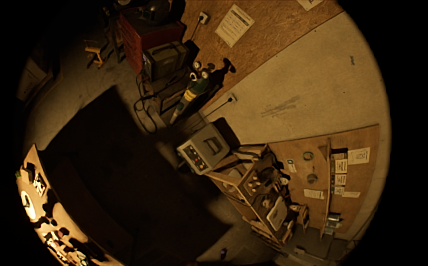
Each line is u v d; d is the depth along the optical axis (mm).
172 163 1516
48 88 704
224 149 1193
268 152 1041
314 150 640
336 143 449
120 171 1223
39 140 602
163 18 634
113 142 1238
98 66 1164
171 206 1406
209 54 919
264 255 1989
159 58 734
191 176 1590
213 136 1163
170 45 738
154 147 1453
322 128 527
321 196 706
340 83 288
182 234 1373
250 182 881
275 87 684
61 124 877
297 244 948
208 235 1522
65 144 892
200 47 926
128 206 1174
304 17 228
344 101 311
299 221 1222
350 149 349
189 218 1467
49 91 724
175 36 876
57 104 837
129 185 1240
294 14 257
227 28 616
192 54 1062
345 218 399
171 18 787
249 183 858
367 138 205
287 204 1136
